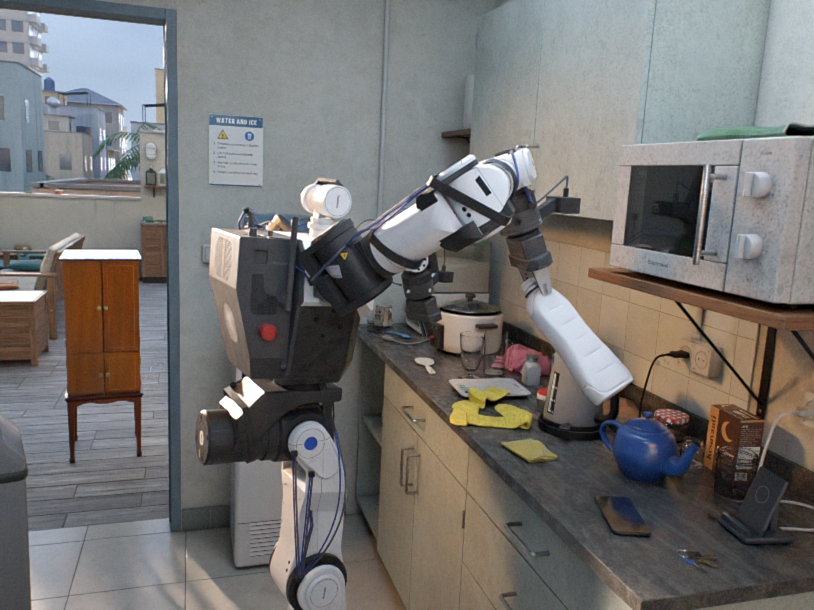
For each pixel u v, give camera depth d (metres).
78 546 2.893
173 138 2.762
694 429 1.864
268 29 2.792
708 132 1.393
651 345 2.051
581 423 1.814
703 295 1.252
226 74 2.777
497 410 2.000
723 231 1.204
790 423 1.589
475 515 1.825
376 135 2.992
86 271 3.540
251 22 2.770
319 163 2.943
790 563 1.261
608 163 1.698
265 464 2.712
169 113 2.742
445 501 2.039
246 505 2.719
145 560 2.812
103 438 4.032
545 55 1.995
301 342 1.419
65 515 3.139
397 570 2.517
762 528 1.322
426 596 2.209
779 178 1.090
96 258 3.540
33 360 5.361
